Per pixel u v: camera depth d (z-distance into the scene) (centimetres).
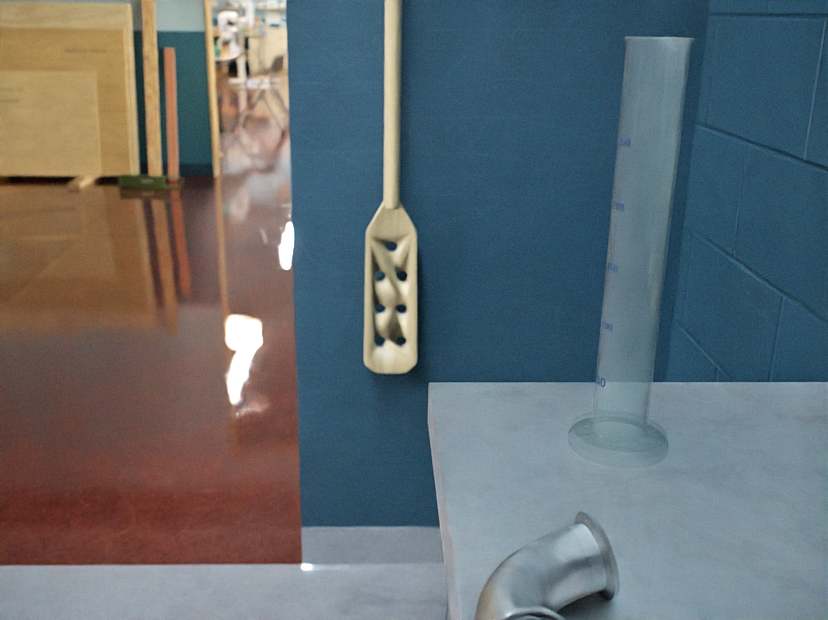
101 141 638.0
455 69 165.7
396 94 160.9
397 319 175.8
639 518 57.1
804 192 126.9
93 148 637.6
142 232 496.8
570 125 170.0
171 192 606.7
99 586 191.7
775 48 136.2
